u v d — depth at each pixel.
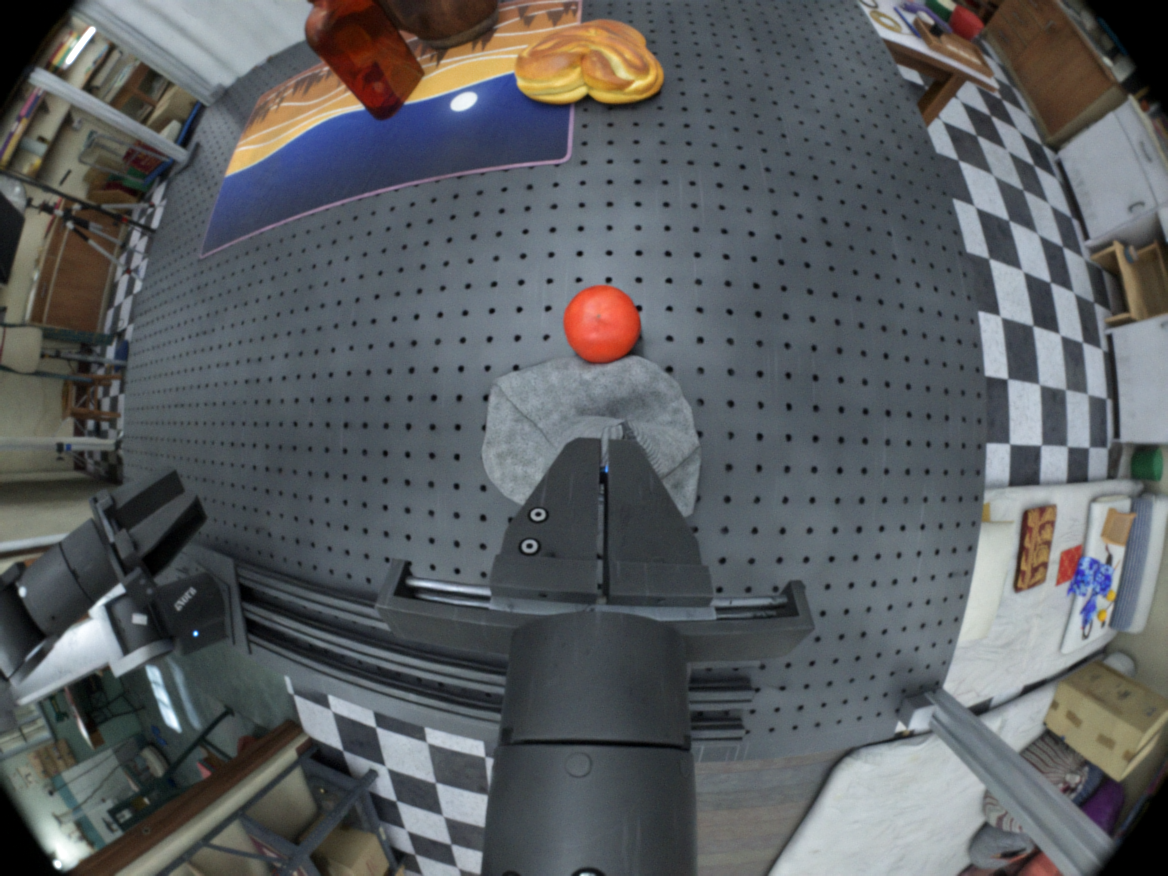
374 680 0.345
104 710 1.455
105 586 0.153
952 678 0.945
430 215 0.351
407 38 0.363
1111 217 0.585
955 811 0.879
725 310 0.316
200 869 0.479
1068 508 0.858
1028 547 0.872
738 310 0.314
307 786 1.261
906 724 0.267
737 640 0.122
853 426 0.301
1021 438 0.986
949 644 0.281
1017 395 0.989
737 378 0.315
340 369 0.364
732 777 1.140
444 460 0.348
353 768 1.368
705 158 0.316
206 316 0.402
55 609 0.104
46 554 0.112
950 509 0.285
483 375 0.343
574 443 0.188
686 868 0.060
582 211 0.331
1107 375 0.857
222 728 1.531
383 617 0.125
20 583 0.083
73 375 1.227
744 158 0.311
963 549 0.281
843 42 0.285
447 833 1.307
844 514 0.302
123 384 1.649
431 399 0.350
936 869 0.851
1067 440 0.931
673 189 0.320
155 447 0.424
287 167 0.384
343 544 0.364
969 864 0.795
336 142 0.372
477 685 0.324
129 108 1.310
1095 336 0.871
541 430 0.315
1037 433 0.969
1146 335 0.551
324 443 0.367
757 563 0.313
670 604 0.127
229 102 0.427
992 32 0.731
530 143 0.337
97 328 1.667
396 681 0.352
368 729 1.343
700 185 0.317
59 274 1.163
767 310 0.311
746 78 0.307
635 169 0.325
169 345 0.419
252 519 0.385
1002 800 0.119
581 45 0.281
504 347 0.340
